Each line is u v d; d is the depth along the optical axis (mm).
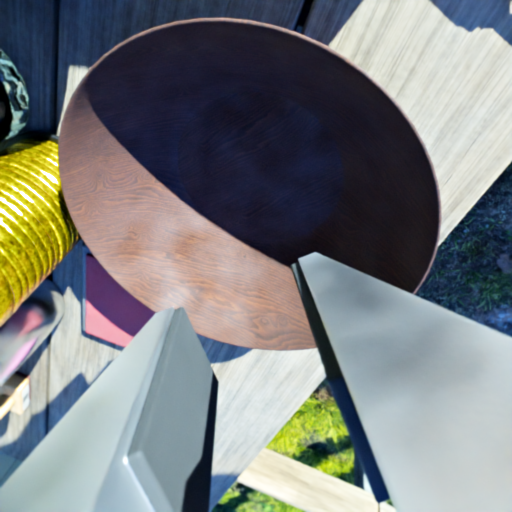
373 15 156
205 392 67
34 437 490
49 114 220
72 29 189
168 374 55
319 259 69
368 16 156
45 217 191
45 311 291
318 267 66
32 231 183
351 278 57
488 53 153
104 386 53
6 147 231
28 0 187
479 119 167
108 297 275
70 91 208
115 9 179
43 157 208
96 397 51
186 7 171
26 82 212
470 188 184
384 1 152
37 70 206
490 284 1191
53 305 299
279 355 286
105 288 270
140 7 176
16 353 267
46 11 187
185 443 52
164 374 54
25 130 230
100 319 292
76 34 190
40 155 209
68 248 212
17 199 183
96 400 51
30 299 282
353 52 165
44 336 296
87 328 303
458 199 189
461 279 1248
